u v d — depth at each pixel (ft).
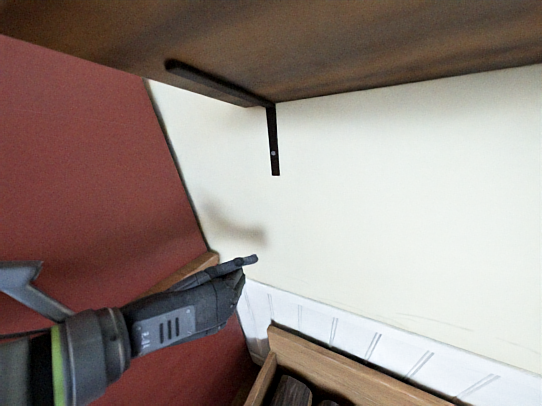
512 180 0.502
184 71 0.341
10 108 0.526
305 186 0.785
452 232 0.633
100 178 0.735
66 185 0.654
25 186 0.574
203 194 1.112
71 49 0.280
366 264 0.860
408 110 0.518
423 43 0.295
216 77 0.405
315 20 0.233
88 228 0.729
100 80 0.684
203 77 0.374
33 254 0.613
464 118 0.479
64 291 0.698
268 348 2.055
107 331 0.354
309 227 0.893
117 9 0.205
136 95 0.794
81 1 0.193
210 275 0.557
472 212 0.579
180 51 0.295
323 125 0.631
